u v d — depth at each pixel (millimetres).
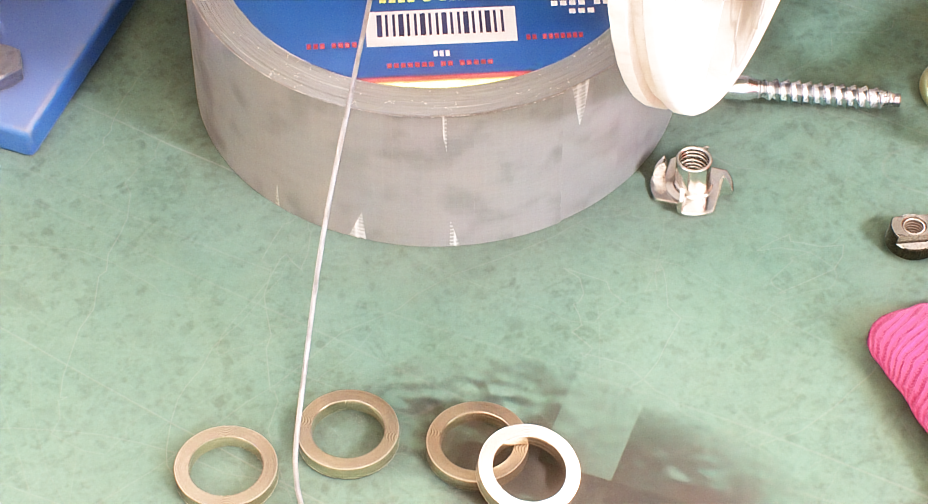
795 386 689
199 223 728
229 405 686
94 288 712
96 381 691
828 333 700
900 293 709
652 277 714
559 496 661
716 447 676
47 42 760
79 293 711
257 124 713
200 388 690
